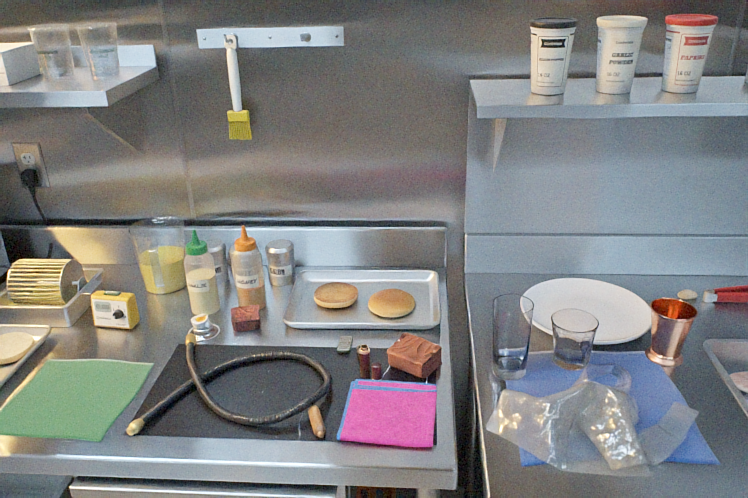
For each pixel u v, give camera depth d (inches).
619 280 61.07
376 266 64.23
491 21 55.27
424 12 55.39
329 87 58.68
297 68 58.19
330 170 61.97
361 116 59.56
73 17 57.84
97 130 62.10
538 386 47.14
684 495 37.79
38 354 52.07
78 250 66.02
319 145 61.02
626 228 60.74
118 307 54.33
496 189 60.13
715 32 54.27
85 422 44.41
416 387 46.58
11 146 63.47
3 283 58.45
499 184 59.91
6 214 66.66
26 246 66.30
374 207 63.20
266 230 63.46
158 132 61.71
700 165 57.74
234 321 53.83
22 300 56.39
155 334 54.23
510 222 61.39
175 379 48.50
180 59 58.66
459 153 60.30
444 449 41.16
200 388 45.91
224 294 60.03
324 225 64.42
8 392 47.73
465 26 55.60
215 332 54.04
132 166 63.37
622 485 38.60
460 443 74.53
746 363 51.77
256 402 45.81
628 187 59.08
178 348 52.19
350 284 59.26
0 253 63.29
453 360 69.88
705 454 40.59
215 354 51.28
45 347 52.95
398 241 62.85
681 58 48.24
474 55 56.54
